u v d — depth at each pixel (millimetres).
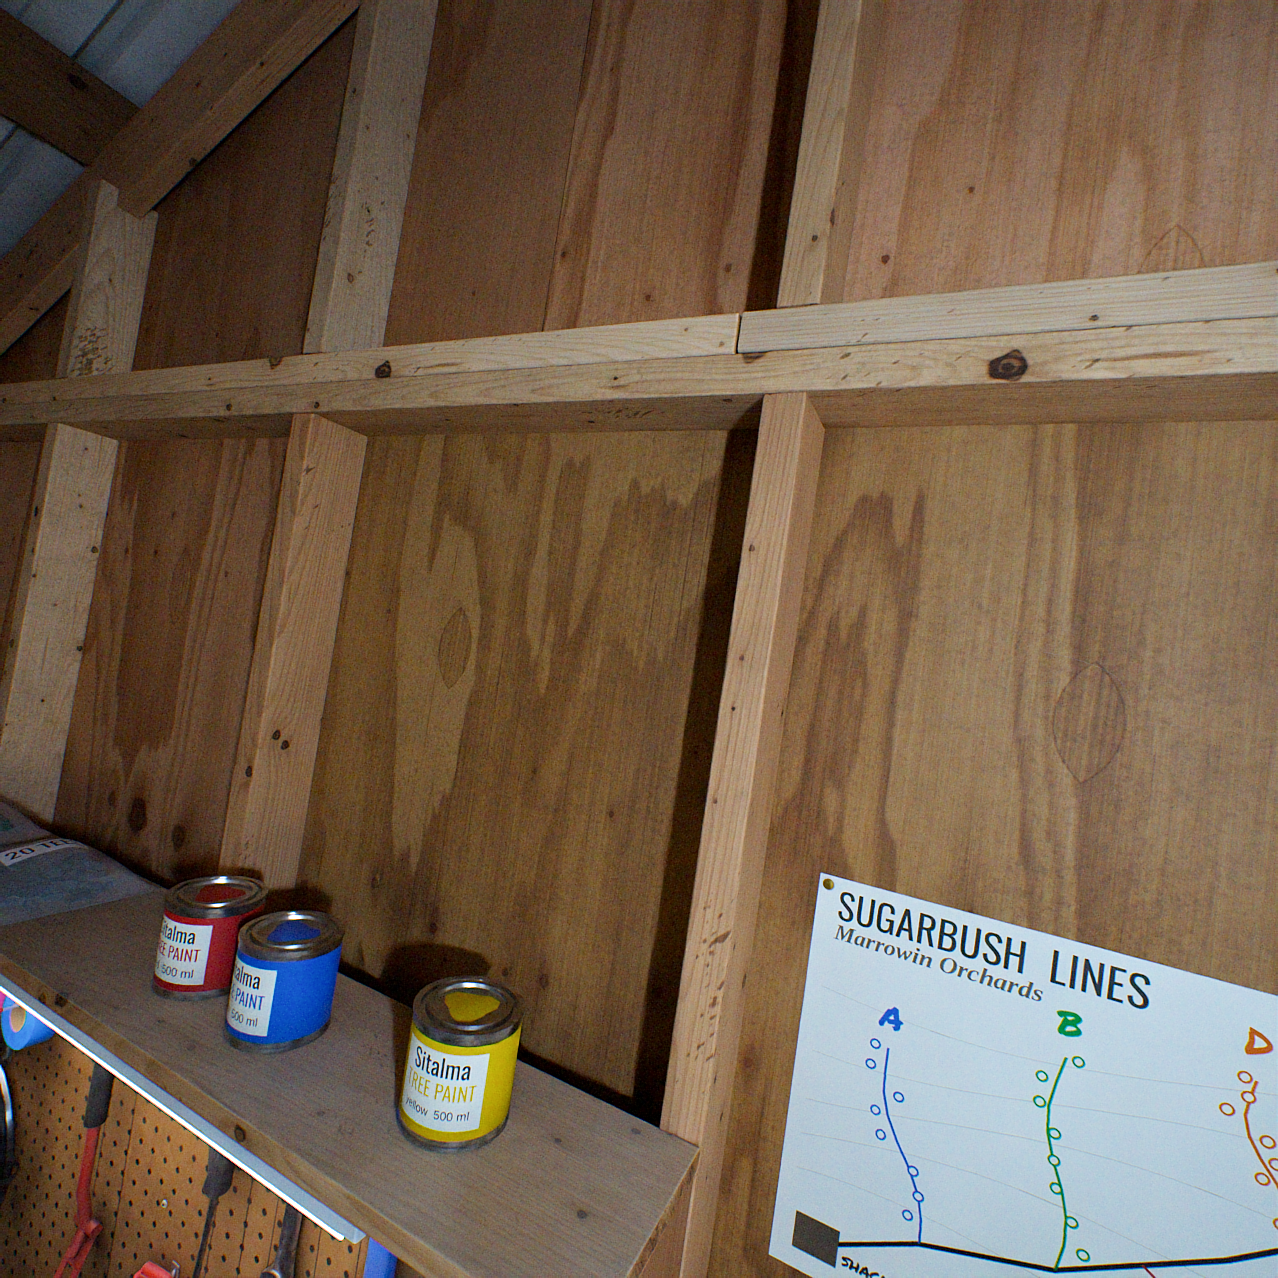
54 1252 878
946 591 579
